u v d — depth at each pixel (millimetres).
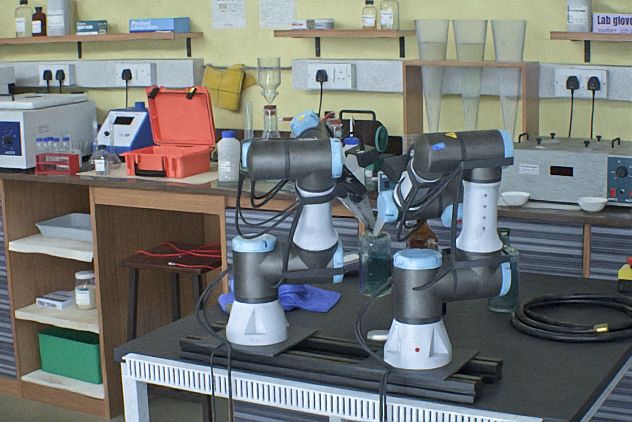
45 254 4331
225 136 3696
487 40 3775
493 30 3757
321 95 3977
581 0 3453
